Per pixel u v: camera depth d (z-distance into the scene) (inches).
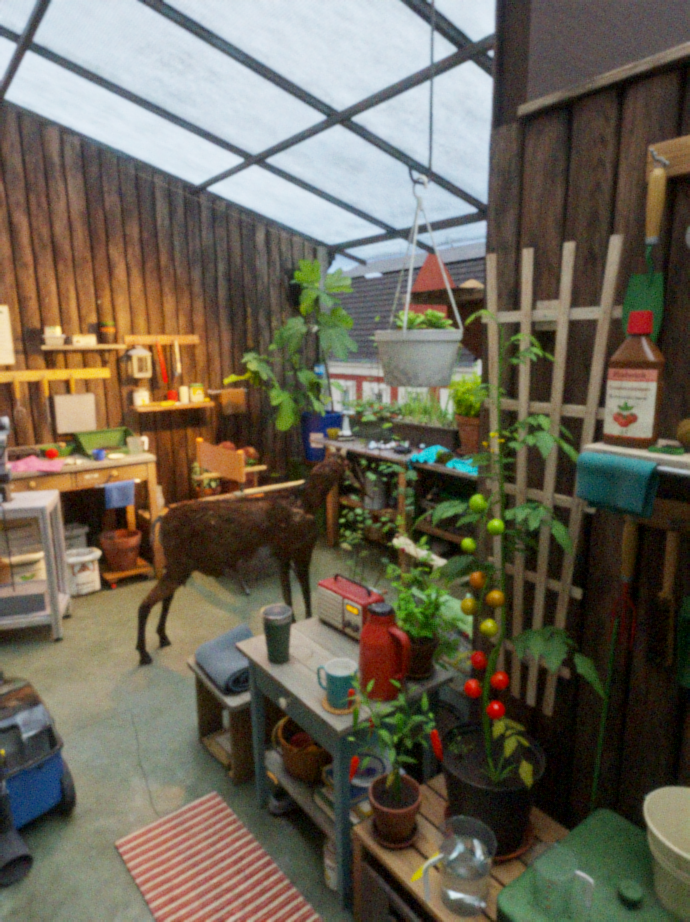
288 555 112.69
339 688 58.80
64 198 145.12
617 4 57.17
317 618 79.60
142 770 83.98
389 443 164.19
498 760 55.30
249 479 171.09
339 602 74.33
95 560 143.48
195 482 165.30
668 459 38.54
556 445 50.94
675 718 47.96
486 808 51.28
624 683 51.30
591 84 45.70
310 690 63.23
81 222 148.04
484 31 84.71
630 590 49.57
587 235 48.11
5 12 103.04
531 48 51.16
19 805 70.41
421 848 54.64
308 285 164.97
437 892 50.27
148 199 156.65
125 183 152.70
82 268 149.80
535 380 53.84
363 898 56.99
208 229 167.46
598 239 47.55
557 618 53.18
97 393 156.64
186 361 169.67
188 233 164.46
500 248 54.90
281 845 71.23
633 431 41.48
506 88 53.23
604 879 45.27
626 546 46.59
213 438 178.66
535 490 53.59
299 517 111.29
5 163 136.90
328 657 69.77
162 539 108.55
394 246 182.50
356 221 168.06
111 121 136.50
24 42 104.99
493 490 57.04
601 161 46.49
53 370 148.89
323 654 70.45
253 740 75.40
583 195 47.92
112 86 119.14
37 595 119.93
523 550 50.21
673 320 43.86
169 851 70.40
